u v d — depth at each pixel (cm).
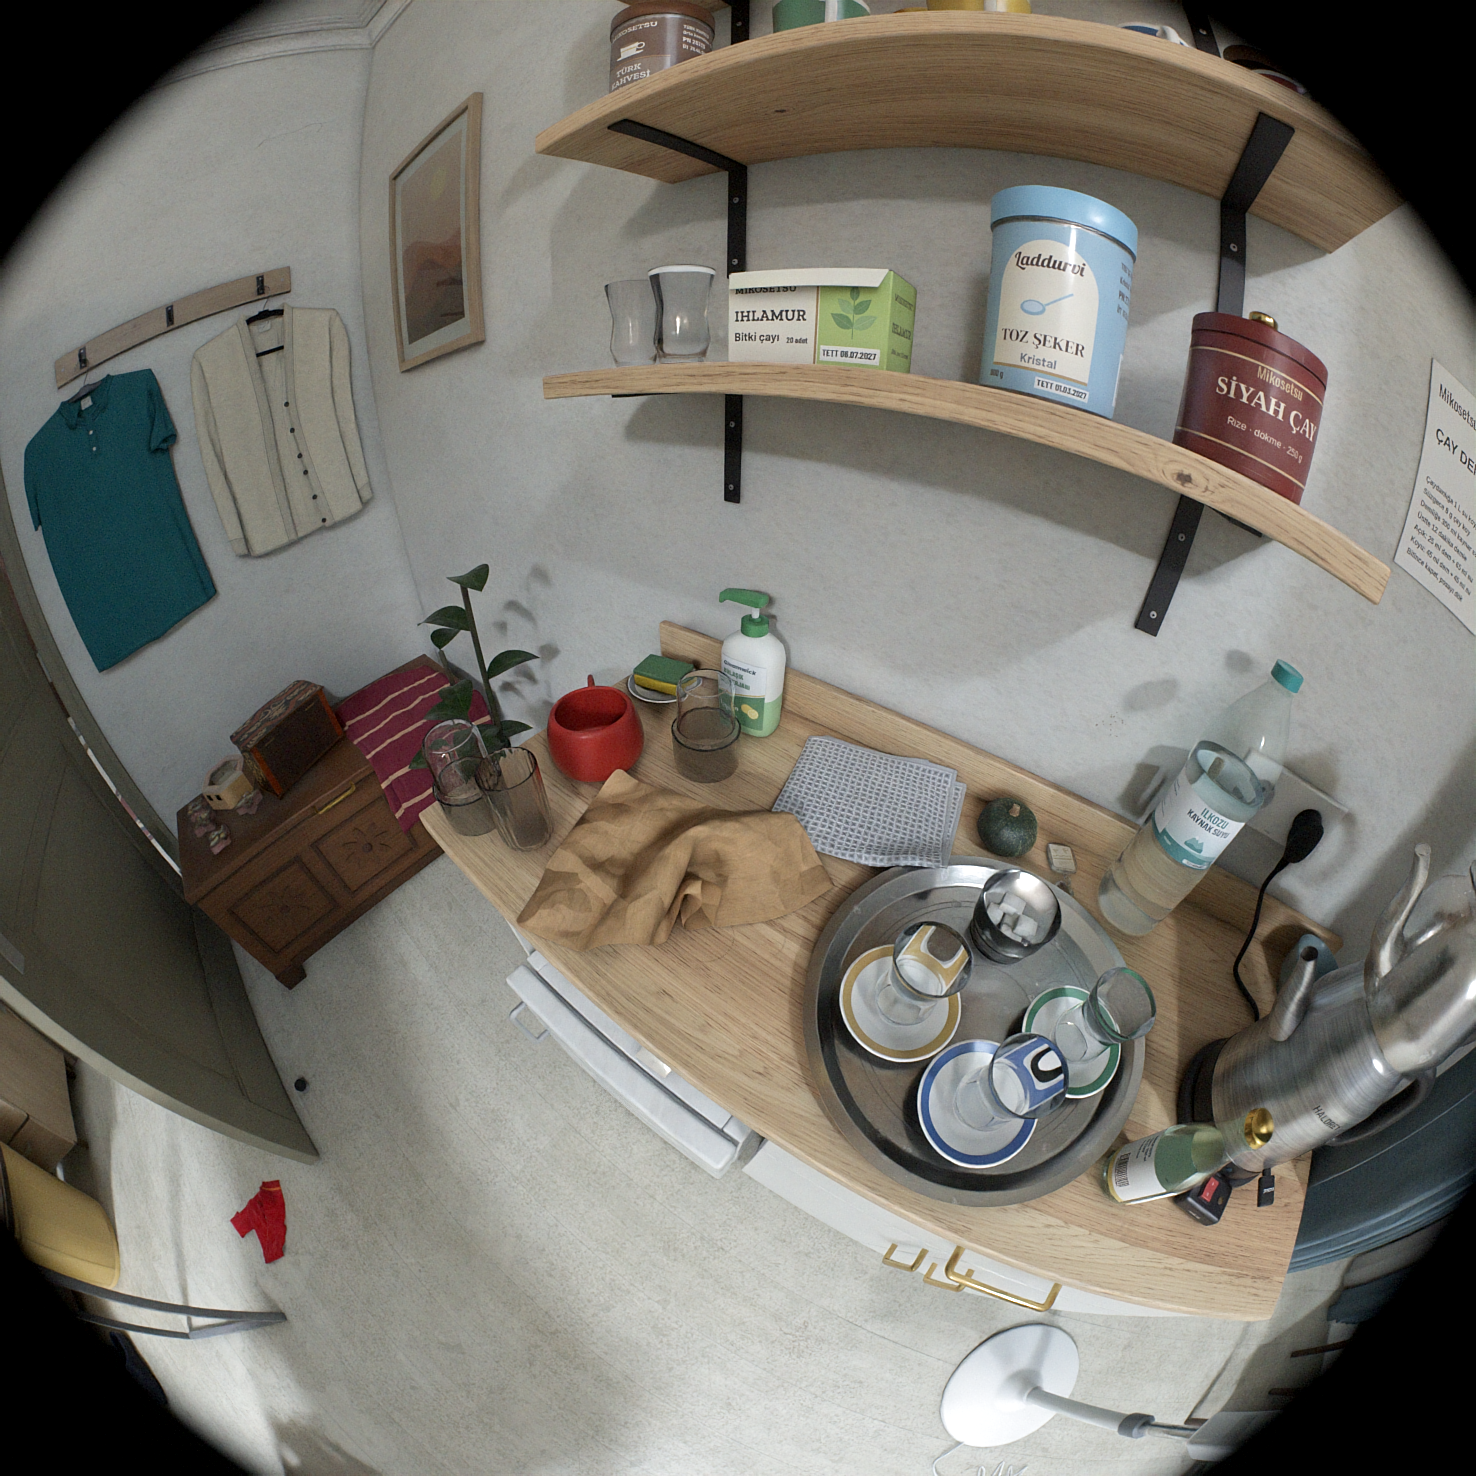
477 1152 85.2
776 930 45.5
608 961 42.6
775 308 29.2
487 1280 61.3
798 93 17.7
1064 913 44.0
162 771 90.7
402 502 124.7
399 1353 39.6
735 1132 56.4
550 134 23.2
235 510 85.3
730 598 58.3
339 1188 68.7
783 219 35.5
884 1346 52.3
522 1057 105.4
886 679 60.8
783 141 26.4
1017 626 46.8
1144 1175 19.6
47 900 31.0
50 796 42.5
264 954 97.7
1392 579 16.4
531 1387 41.7
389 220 60.8
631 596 82.6
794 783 59.3
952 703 56.5
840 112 19.9
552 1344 51.8
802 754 63.8
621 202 42.1
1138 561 35.4
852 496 50.9
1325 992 17.0
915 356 38.2
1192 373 17.1
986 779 56.5
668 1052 36.4
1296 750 30.1
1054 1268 19.5
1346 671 23.4
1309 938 31.0
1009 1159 27.5
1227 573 29.7
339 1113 84.0
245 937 91.7
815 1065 34.0
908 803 56.8
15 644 34.9
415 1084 95.2
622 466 68.4
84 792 58.6
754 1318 60.4
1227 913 40.3
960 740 57.7
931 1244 34.7
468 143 40.9
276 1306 35.2
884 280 24.2
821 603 61.0
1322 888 30.8
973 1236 23.3
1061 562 40.6
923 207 28.0
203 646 94.0
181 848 84.4
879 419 44.2
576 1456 27.9
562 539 86.1
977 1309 55.4
